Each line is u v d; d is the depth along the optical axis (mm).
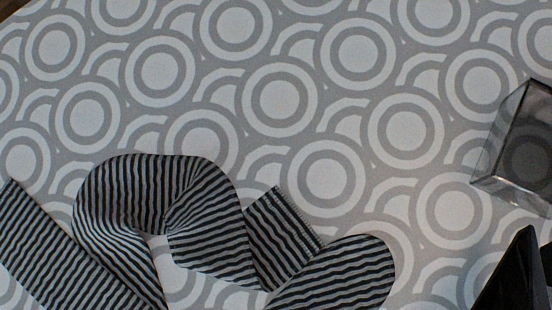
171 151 496
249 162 495
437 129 498
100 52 505
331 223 490
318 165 495
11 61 504
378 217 491
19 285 483
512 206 492
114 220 466
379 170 495
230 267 472
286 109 500
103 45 505
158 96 501
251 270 469
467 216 491
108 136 497
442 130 498
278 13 508
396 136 498
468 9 509
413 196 493
